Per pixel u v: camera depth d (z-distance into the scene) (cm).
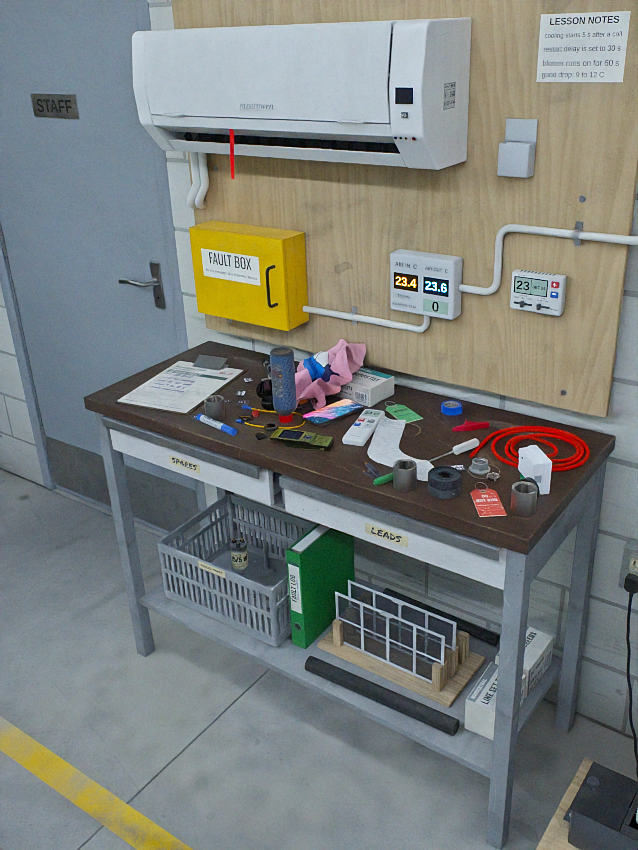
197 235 222.4
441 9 170.5
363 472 176.7
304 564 213.7
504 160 171.4
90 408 218.6
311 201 208.1
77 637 266.2
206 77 187.1
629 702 199.0
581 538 196.7
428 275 191.2
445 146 170.6
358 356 208.1
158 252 258.9
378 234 200.2
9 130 279.0
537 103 166.4
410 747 220.8
